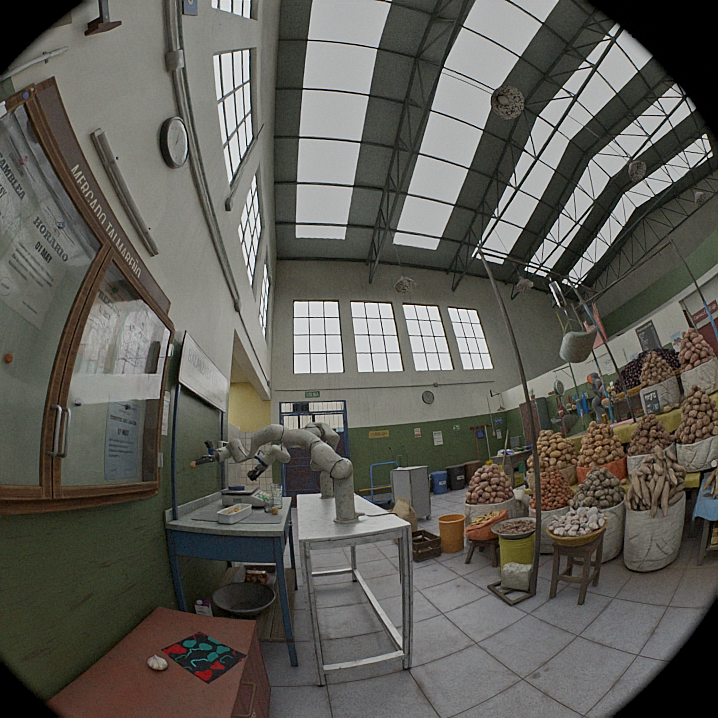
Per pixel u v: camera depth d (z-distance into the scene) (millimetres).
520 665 389
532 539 1233
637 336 2471
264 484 5156
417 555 1970
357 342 6761
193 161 1042
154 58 327
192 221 1279
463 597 1170
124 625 366
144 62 299
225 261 2085
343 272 7433
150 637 378
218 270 1924
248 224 3337
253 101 2107
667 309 1730
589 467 1394
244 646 474
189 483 1263
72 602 230
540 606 743
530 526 1294
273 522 1093
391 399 6228
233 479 2319
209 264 1693
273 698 442
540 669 302
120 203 595
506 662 450
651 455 738
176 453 1161
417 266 7818
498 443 6169
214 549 898
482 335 7492
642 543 493
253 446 1269
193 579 992
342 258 7478
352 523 1020
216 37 593
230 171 2085
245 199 2591
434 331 7241
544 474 1638
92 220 414
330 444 1766
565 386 4393
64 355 391
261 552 929
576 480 1635
